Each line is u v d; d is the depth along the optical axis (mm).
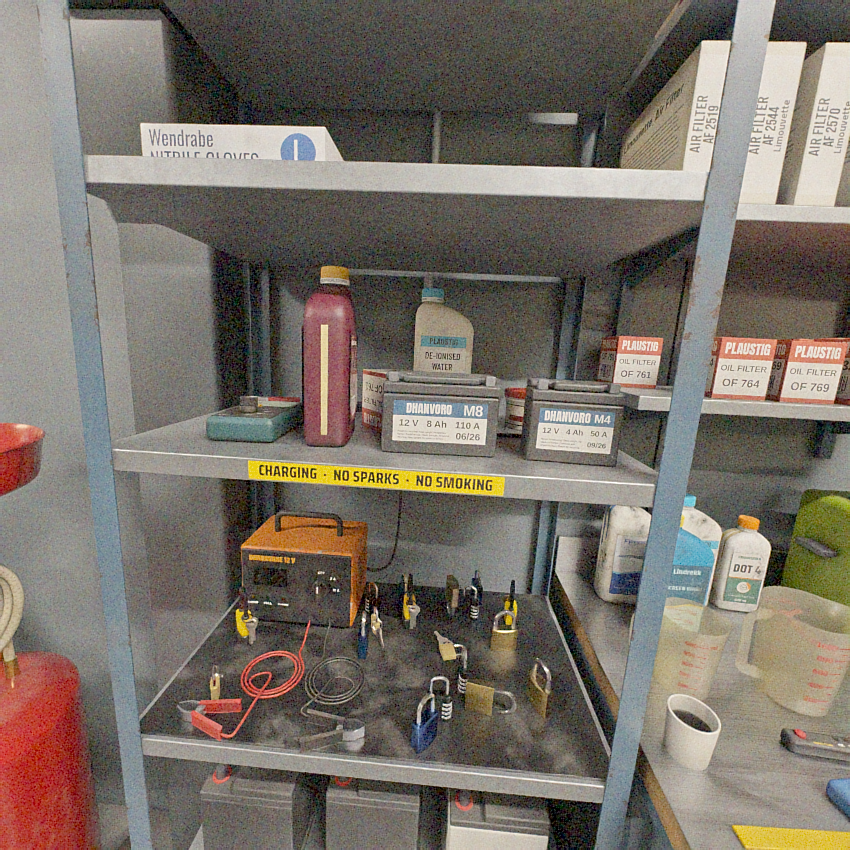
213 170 414
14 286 936
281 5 551
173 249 780
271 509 970
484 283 871
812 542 787
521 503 959
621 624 787
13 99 859
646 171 390
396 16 560
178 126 486
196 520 886
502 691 608
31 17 828
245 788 677
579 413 498
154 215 530
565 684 682
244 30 599
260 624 789
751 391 633
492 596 916
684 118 566
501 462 505
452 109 774
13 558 1075
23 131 870
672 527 452
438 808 827
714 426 897
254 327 878
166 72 640
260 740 561
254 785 682
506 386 910
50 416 991
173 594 925
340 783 705
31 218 904
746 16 359
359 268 837
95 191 448
